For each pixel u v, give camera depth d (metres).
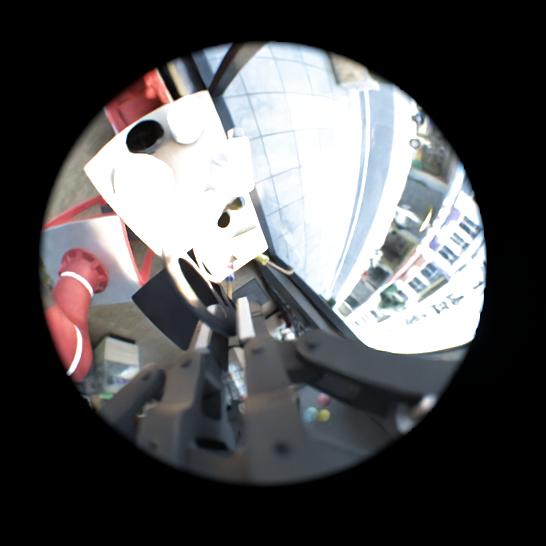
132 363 1.023
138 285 0.372
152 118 0.116
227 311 0.093
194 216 0.332
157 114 0.116
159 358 2.026
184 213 0.263
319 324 0.709
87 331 0.127
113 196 0.160
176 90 0.222
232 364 2.875
